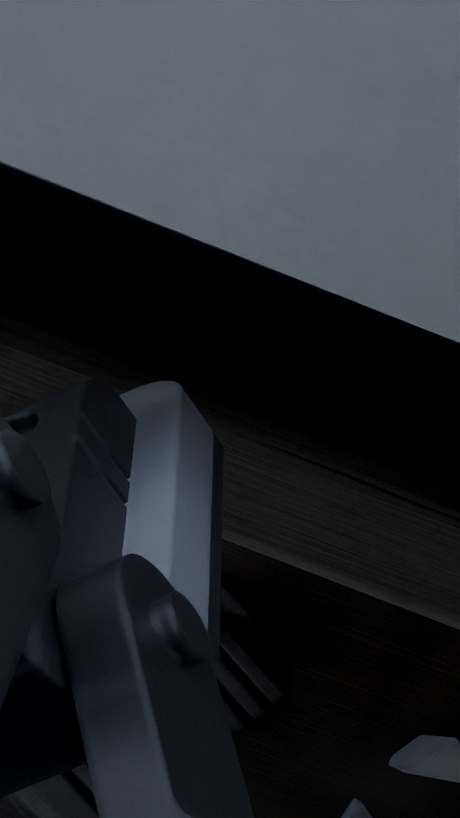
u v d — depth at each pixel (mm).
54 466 150
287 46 146
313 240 148
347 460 509
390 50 146
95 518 148
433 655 603
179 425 164
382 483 504
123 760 122
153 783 120
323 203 148
